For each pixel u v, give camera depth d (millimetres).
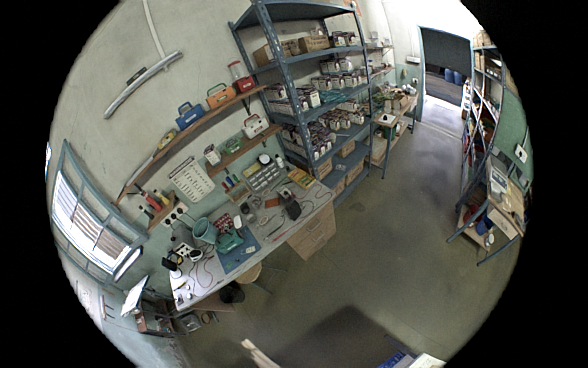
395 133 1829
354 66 1367
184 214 1007
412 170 1636
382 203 1515
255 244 846
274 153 1300
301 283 1209
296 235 931
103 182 461
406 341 399
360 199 1658
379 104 1381
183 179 906
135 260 693
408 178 1585
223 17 522
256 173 1088
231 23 573
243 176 1150
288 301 1103
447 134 1765
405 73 1818
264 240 854
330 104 886
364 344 575
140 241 704
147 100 537
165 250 981
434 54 1812
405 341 405
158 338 490
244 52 746
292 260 1410
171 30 385
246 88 794
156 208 730
